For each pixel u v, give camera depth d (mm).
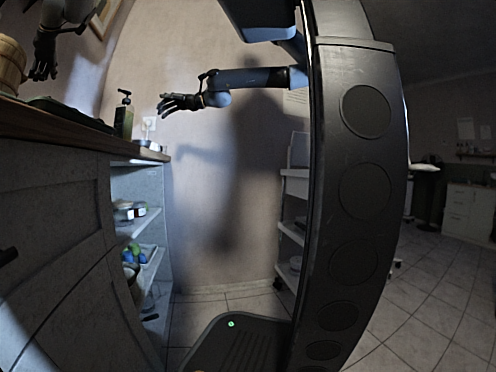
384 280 154
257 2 239
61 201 145
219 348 386
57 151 129
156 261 697
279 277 1112
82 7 91
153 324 539
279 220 1067
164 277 871
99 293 194
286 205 1069
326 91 158
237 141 943
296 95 1007
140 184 792
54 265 109
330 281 175
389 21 976
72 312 113
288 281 829
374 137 148
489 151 821
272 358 354
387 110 140
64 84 360
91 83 549
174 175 869
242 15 282
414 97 2093
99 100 666
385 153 146
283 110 993
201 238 945
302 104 1026
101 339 153
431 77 1552
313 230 192
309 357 190
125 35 652
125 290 294
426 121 1958
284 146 1023
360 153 155
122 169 755
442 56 986
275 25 314
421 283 789
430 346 299
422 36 908
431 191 1788
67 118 132
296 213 1096
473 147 1132
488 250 671
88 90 542
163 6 680
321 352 184
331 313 176
